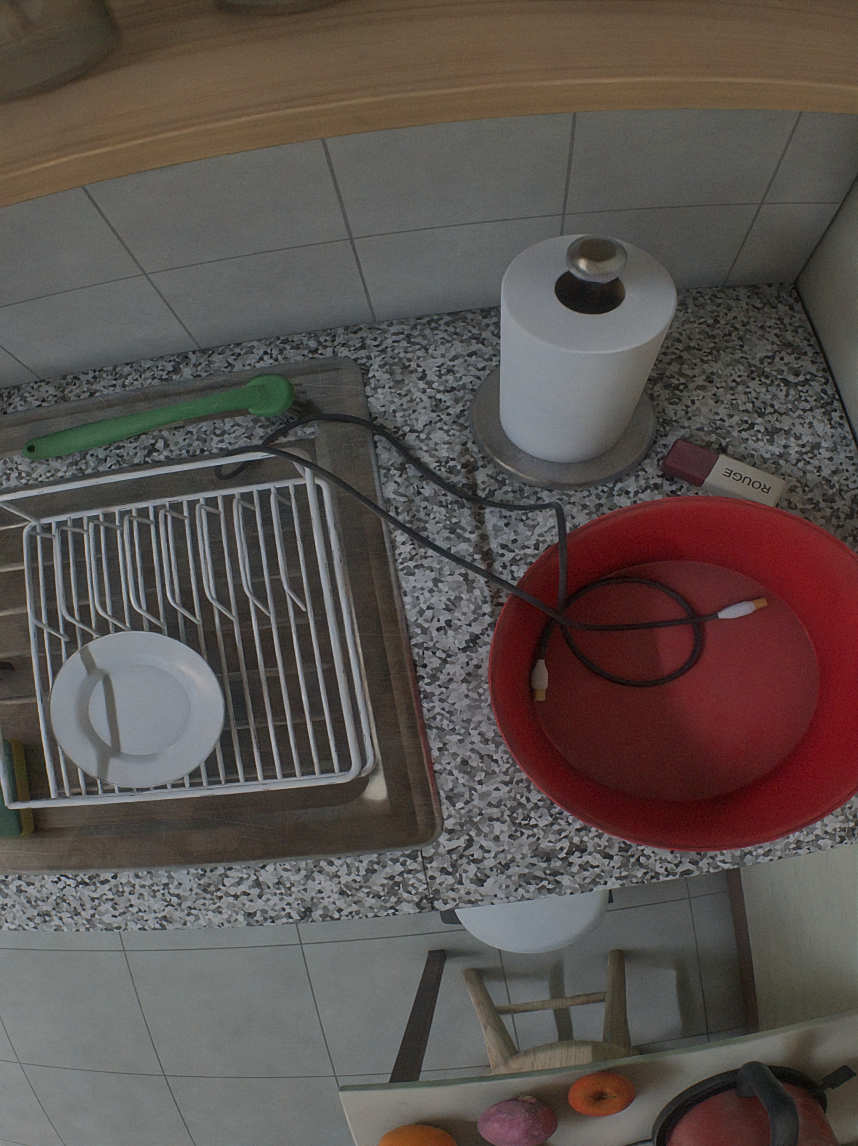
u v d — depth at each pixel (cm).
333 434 75.0
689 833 58.5
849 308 68.1
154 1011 147.3
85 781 70.0
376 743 69.2
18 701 71.5
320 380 76.2
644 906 148.9
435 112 25.8
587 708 68.9
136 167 26.3
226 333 75.3
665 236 67.0
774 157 55.4
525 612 63.4
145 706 67.5
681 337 76.0
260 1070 143.9
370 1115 75.2
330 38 25.6
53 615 73.3
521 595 60.0
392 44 25.3
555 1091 75.2
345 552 72.7
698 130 51.9
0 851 68.2
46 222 53.1
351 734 59.7
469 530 72.9
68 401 77.2
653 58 24.8
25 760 70.6
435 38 25.3
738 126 51.4
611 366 52.7
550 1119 69.9
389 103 25.0
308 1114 141.2
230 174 52.0
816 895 101.5
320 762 69.5
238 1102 142.1
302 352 77.2
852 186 59.9
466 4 25.8
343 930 150.2
